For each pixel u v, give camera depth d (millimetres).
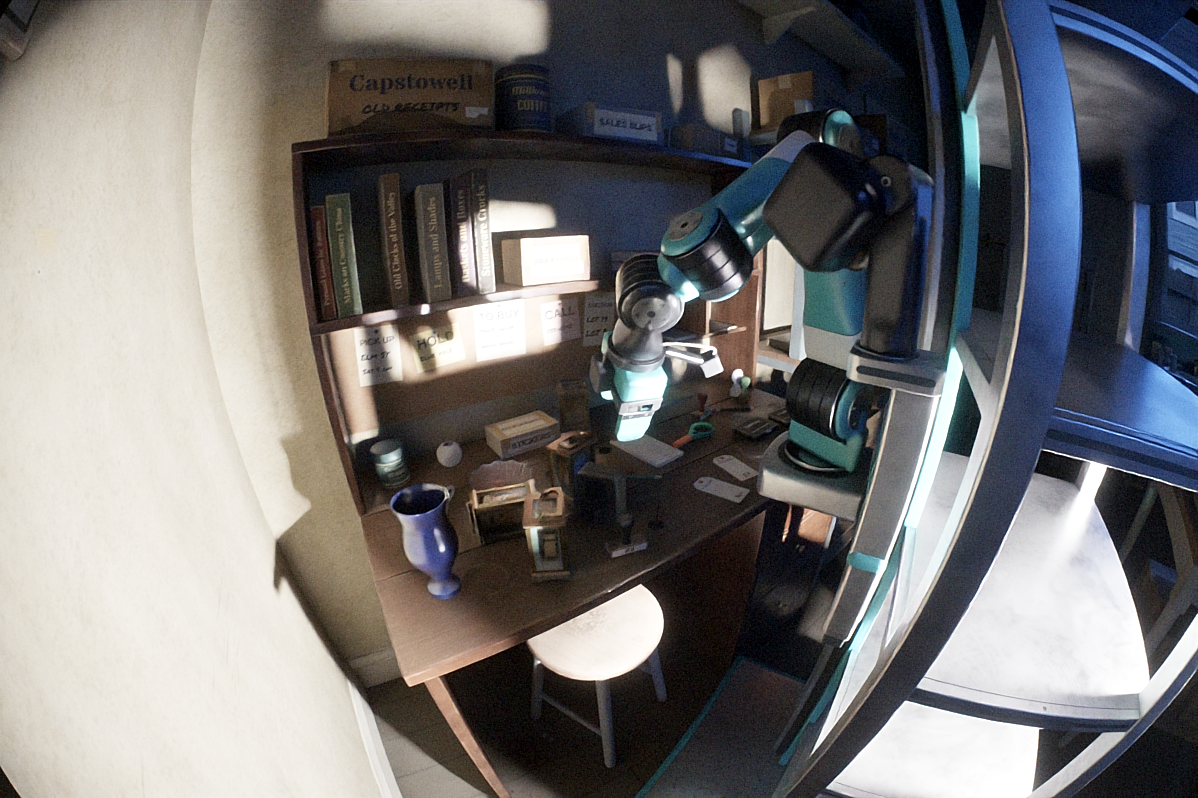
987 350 286
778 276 1637
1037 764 472
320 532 913
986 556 204
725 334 1424
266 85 570
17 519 82
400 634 514
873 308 269
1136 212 257
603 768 883
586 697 1112
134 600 221
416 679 459
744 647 1125
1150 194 195
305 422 839
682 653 1256
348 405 878
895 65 1371
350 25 617
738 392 1318
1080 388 194
